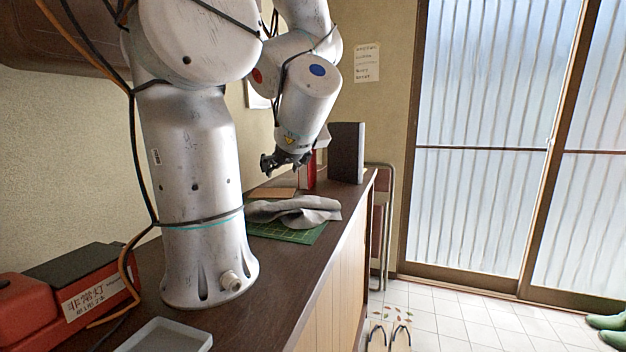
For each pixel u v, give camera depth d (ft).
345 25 4.899
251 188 3.103
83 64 1.138
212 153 1.111
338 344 2.335
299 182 2.984
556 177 4.458
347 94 5.218
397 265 5.887
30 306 0.930
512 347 4.206
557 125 4.291
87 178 1.473
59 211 1.363
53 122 1.312
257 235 1.891
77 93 1.399
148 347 1.004
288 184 3.242
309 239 1.817
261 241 1.816
